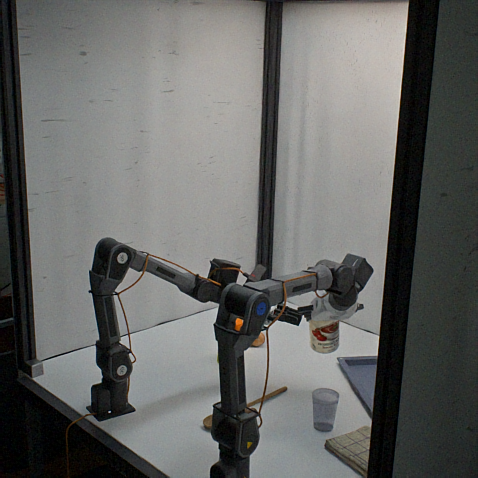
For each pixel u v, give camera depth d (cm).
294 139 241.8
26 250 188.9
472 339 116.3
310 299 249.4
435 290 103.3
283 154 246.9
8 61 174.2
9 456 237.2
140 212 217.9
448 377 112.5
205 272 243.2
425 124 93.2
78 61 192.6
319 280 150.9
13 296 193.3
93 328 215.3
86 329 213.9
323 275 152.0
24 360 196.0
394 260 100.1
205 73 223.9
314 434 170.3
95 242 208.9
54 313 205.3
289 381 196.6
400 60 206.4
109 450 163.2
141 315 227.1
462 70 95.1
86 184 202.7
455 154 98.6
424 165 94.0
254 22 233.3
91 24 192.5
